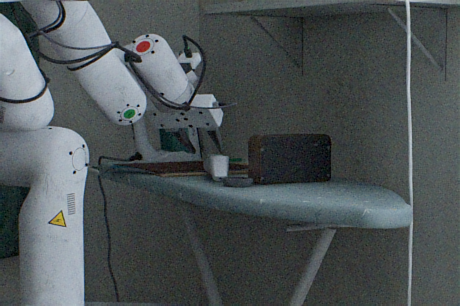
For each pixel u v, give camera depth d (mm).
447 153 1936
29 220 1634
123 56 1822
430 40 1963
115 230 2777
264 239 2576
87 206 2730
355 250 2223
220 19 2724
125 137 2764
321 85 2308
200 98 1925
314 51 2326
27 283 1649
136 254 2816
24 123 1575
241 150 2659
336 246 2288
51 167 1615
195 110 1918
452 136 1921
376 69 2121
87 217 2733
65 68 2661
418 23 1992
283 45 2445
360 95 2176
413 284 2049
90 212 2736
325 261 2332
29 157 1621
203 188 1940
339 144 2256
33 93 1561
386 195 1885
